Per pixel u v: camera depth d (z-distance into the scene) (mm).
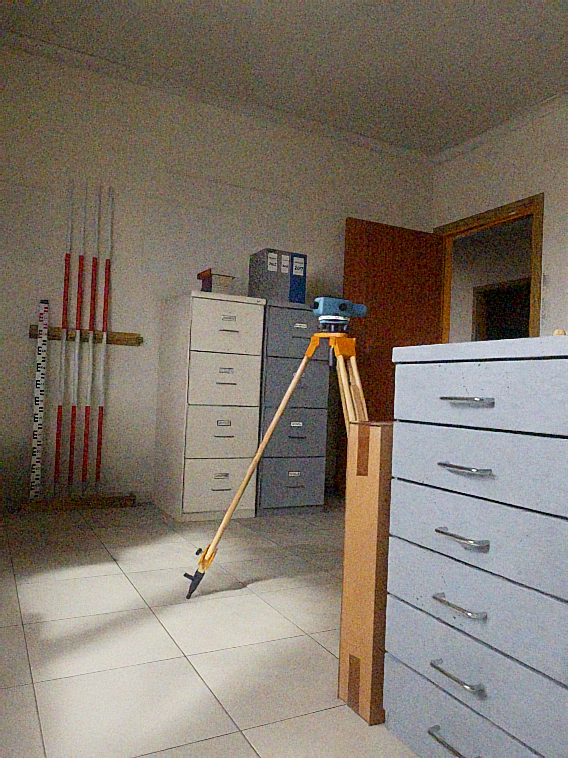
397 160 4831
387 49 3445
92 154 3702
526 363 1031
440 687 1188
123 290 3789
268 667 1625
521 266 6644
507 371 1067
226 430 3433
